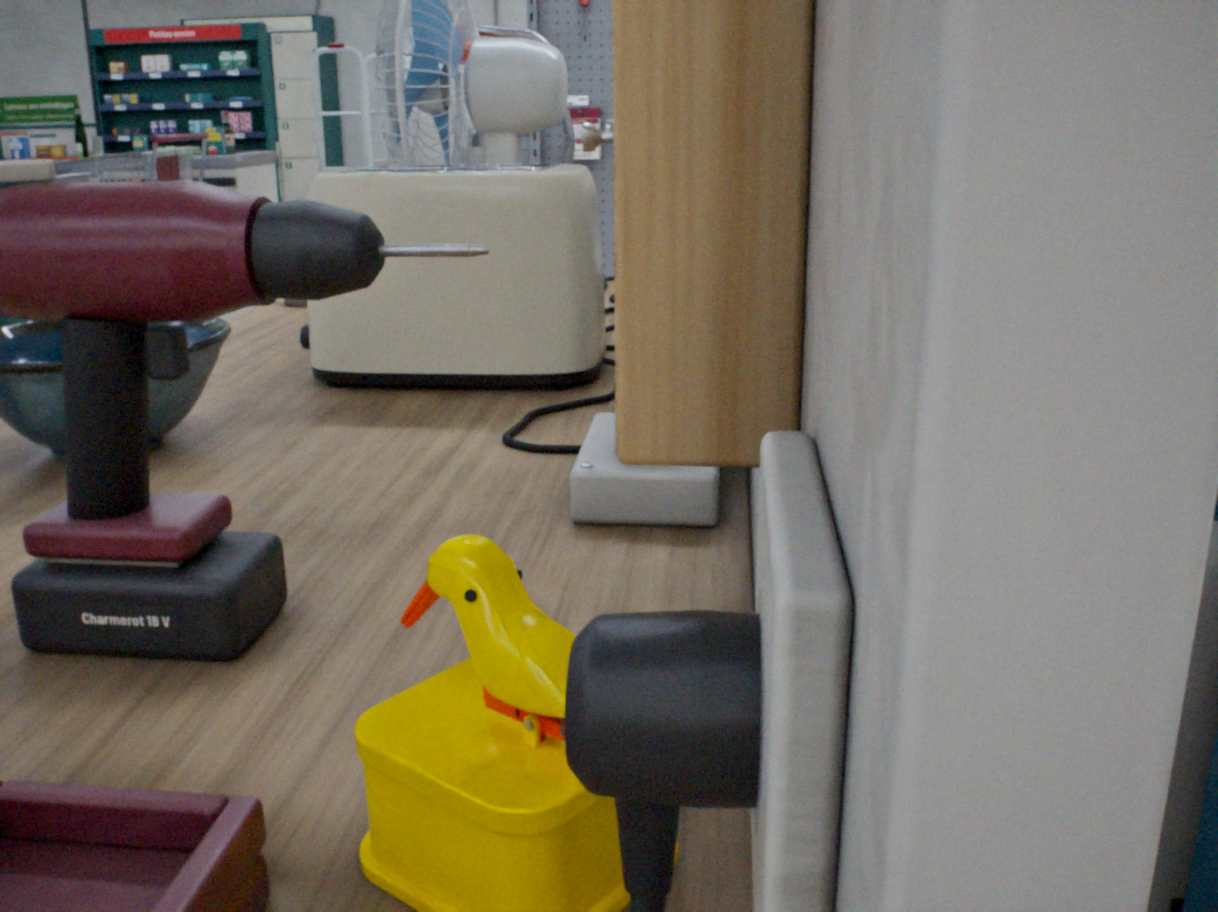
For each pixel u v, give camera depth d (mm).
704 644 199
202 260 477
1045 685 116
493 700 371
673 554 651
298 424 924
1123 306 104
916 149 114
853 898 151
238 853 338
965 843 123
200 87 7197
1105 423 108
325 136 10385
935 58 104
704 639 199
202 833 353
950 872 124
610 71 3465
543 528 693
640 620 206
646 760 195
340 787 431
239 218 480
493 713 380
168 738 465
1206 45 97
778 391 273
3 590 609
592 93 3489
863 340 155
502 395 1008
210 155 6651
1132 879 122
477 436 885
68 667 524
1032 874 123
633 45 253
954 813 122
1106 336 105
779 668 161
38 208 483
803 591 158
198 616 518
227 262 480
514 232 977
